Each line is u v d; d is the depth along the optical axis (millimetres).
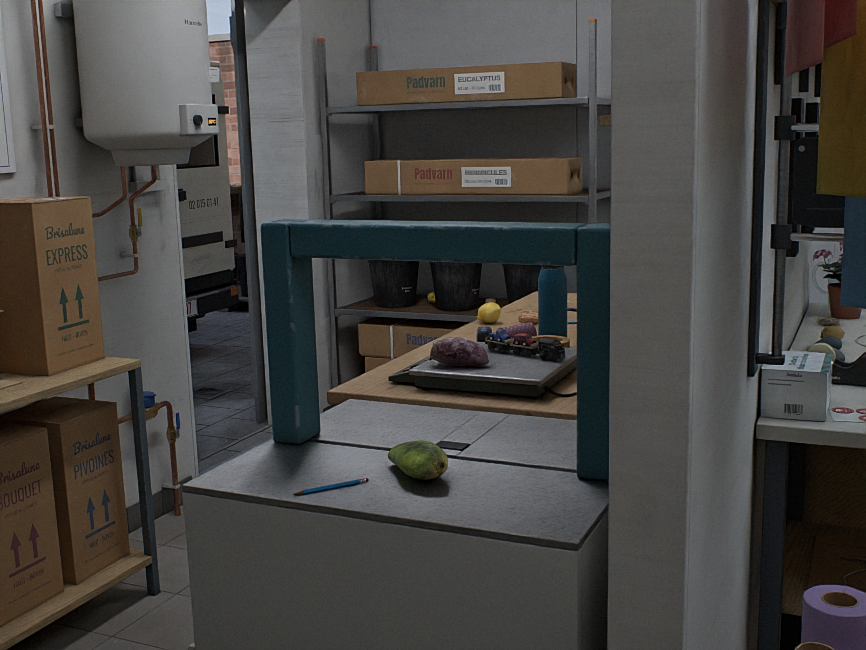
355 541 1490
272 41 4709
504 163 4526
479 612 1425
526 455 1711
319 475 1638
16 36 3144
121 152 3297
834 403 1975
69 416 2977
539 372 2101
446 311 4852
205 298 6630
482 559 1407
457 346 2149
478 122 5112
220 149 6709
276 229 1732
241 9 4785
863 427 1814
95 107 3205
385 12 5212
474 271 4817
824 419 1850
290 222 1740
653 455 1237
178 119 3229
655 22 1143
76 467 2973
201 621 1646
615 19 1161
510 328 2566
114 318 3622
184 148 3361
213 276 6779
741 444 1702
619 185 1194
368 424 1919
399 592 1474
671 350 1204
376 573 1485
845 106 1466
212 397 5674
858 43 1428
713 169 1278
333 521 1500
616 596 1292
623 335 1226
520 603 1395
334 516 1498
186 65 3229
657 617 1274
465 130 5149
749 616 1982
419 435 1841
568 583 1359
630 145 1180
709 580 1441
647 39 1150
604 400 1543
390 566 1473
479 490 1550
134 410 3112
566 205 5001
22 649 2900
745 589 1886
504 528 1399
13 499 2762
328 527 1506
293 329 1759
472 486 1569
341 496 1540
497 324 2876
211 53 8940
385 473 1640
